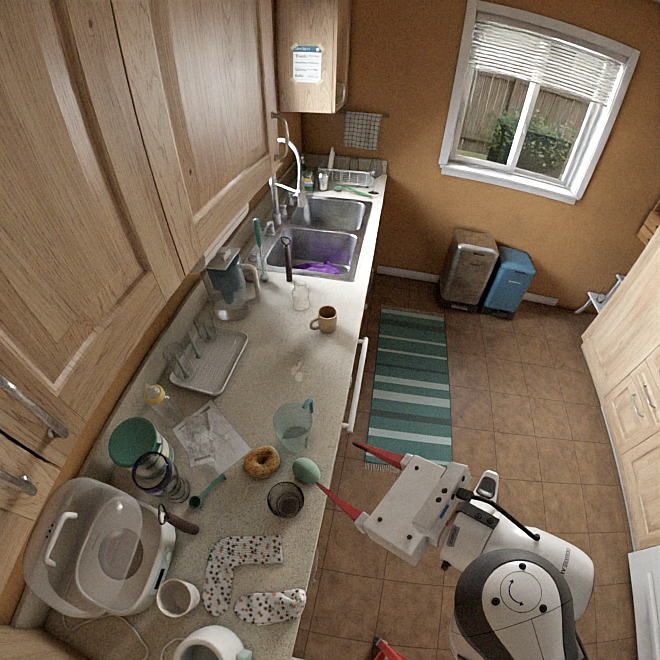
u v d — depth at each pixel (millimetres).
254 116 678
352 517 410
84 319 343
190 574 613
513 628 165
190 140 474
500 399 1989
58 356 309
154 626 521
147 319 468
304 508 739
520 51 1355
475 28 1337
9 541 227
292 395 957
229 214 679
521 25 1233
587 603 215
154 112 370
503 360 2208
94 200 318
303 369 1021
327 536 1449
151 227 435
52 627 466
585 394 2002
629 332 1679
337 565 1354
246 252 1444
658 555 1009
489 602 187
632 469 1428
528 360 2210
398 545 346
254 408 923
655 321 1450
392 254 2659
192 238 555
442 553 327
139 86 325
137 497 722
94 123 282
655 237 1466
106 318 383
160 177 426
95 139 295
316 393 964
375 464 1710
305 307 1186
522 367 2166
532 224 2152
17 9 143
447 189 2132
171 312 1023
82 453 673
